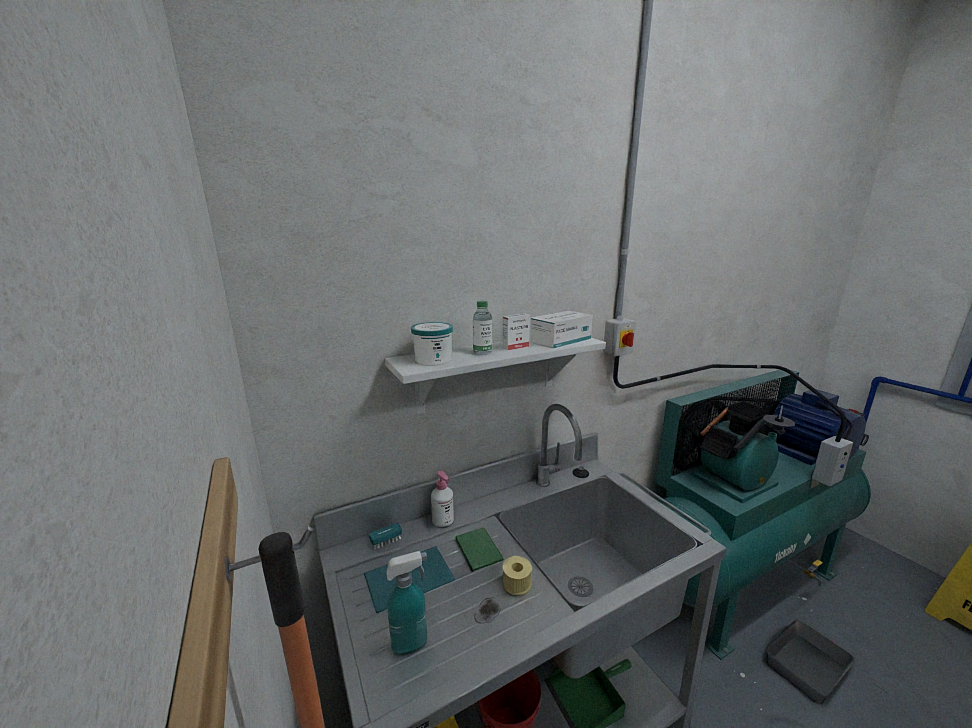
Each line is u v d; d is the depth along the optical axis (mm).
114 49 376
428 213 1182
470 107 1158
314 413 1181
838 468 1826
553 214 1379
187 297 504
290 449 1177
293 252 1048
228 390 741
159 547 264
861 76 1971
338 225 1080
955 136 2011
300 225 1039
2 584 128
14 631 130
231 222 971
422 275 1222
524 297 1413
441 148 1151
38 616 141
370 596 1130
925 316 2185
